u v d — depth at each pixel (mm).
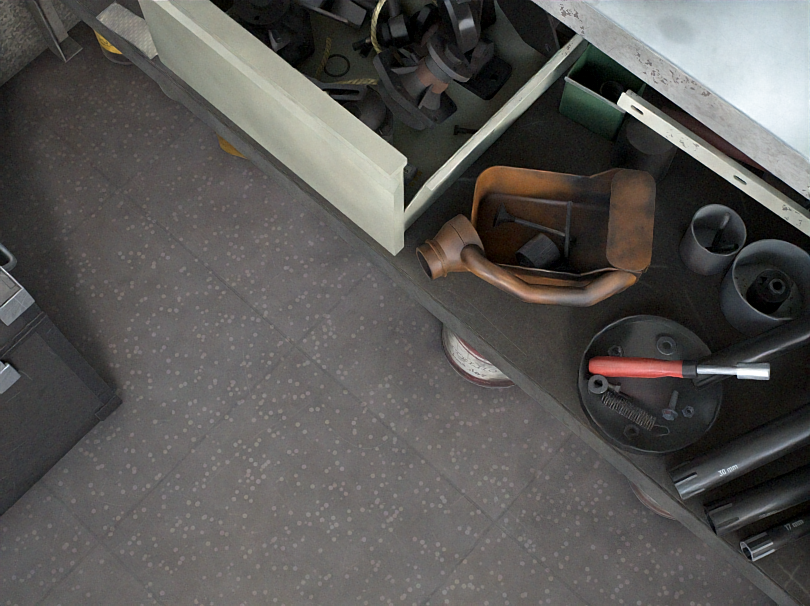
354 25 1447
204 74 1379
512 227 1378
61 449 1566
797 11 673
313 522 1552
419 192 1318
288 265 1701
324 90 1367
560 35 1477
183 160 1771
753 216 1386
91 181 1757
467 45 1371
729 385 1302
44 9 1770
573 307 1340
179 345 1652
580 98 1385
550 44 1370
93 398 1537
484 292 1348
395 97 1332
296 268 1699
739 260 1329
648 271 1358
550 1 704
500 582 1519
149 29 1406
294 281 1691
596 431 1282
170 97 1811
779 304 1301
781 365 1311
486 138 1384
